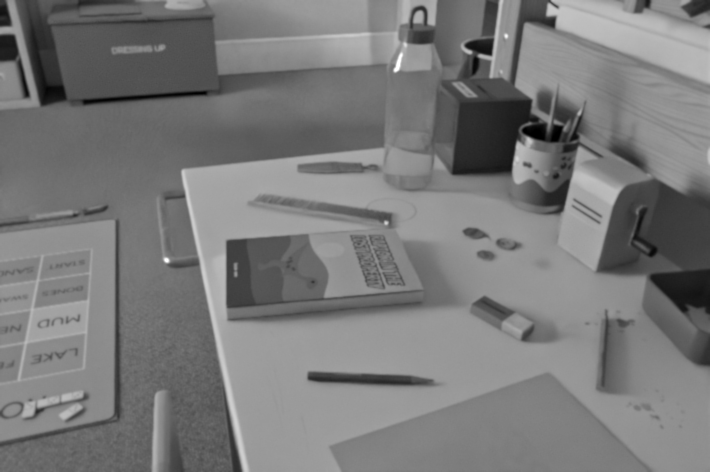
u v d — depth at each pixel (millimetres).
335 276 650
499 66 1055
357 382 539
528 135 831
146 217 2258
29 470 1309
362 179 893
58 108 3238
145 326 1725
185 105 3323
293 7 3783
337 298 620
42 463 1324
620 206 658
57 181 2497
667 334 595
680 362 571
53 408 1453
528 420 505
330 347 578
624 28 835
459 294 655
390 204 828
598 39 885
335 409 512
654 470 466
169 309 1794
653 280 628
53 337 1670
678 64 758
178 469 551
